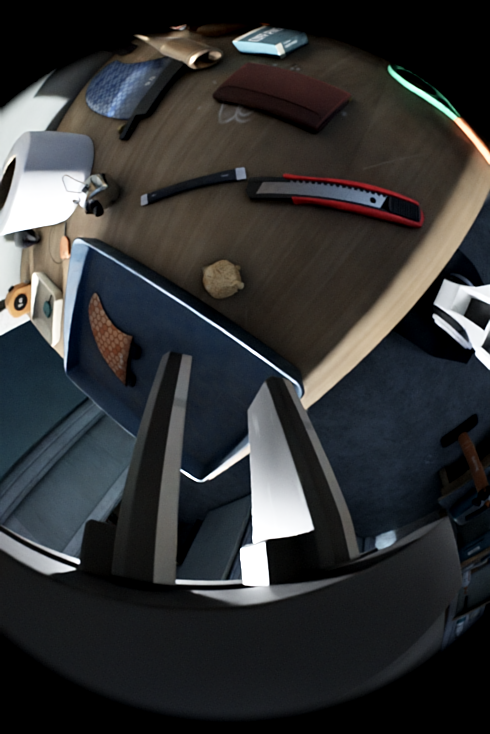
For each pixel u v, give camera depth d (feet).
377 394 3.241
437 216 0.301
